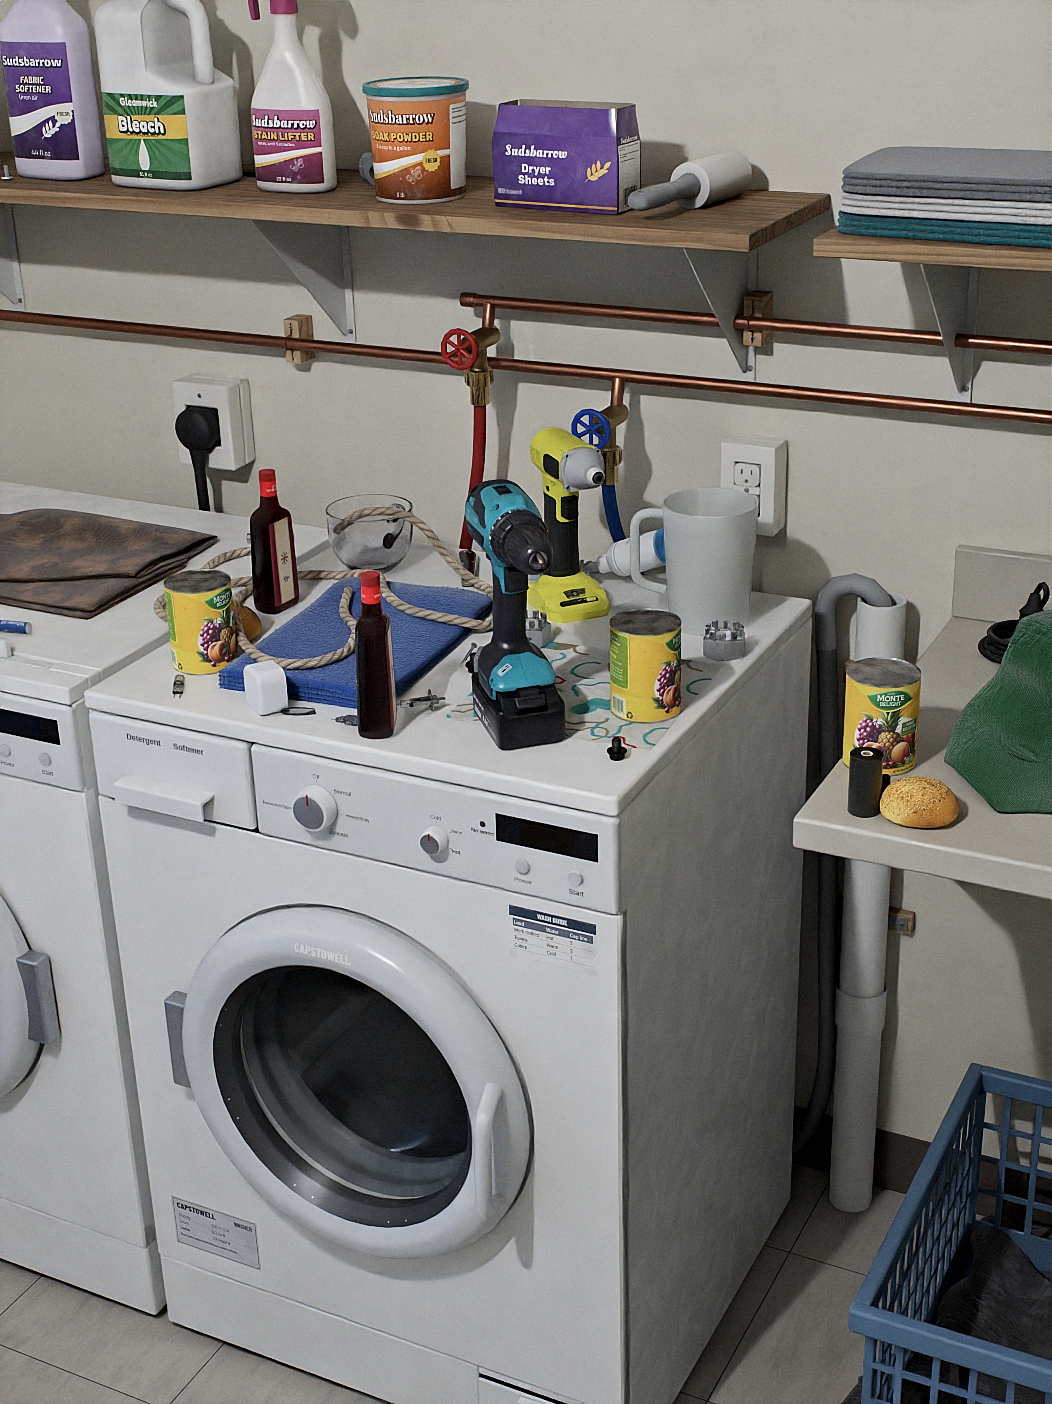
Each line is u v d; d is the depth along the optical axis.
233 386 2.696
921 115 2.161
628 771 1.922
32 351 2.895
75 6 2.625
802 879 2.622
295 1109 2.313
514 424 2.557
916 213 1.959
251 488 2.802
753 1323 2.513
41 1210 2.558
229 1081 2.242
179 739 2.105
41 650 2.263
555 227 2.124
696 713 2.045
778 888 2.409
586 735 2.001
